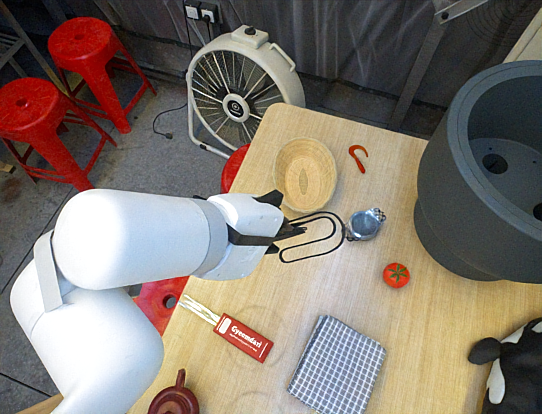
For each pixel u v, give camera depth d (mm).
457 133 625
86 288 257
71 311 263
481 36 1977
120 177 1877
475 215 599
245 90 1574
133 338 260
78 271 251
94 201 251
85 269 248
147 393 762
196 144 1940
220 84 1517
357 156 1016
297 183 976
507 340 763
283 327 816
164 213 286
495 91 703
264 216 402
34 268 277
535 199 776
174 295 1143
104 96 1795
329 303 837
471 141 847
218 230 340
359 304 835
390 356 785
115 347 250
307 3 2467
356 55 2237
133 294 331
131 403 270
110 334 256
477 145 841
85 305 267
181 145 1960
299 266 878
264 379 769
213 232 333
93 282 249
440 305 830
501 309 824
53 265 265
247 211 379
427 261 877
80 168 1720
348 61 2215
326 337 736
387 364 778
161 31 2370
